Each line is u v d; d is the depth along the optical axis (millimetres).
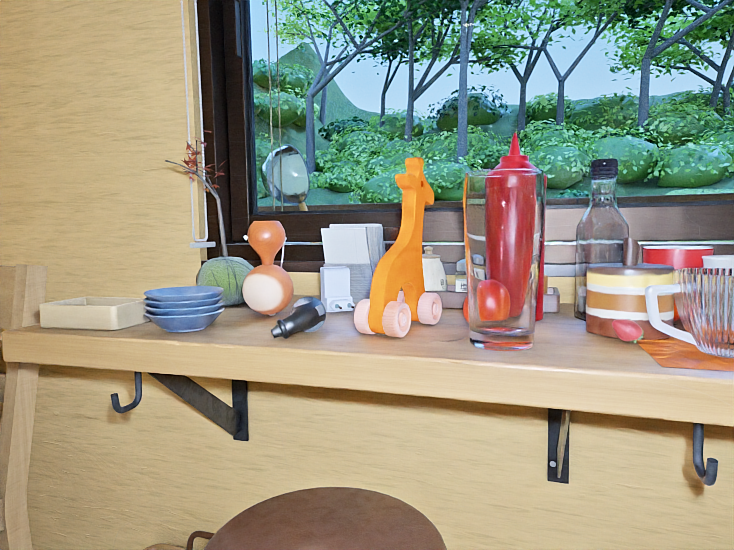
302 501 777
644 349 511
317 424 975
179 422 1070
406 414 920
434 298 639
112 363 599
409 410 918
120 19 1024
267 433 1010
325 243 844
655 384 430
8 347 644
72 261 1115
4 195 1154
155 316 600
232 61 1029
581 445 836
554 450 843
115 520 1142
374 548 662
